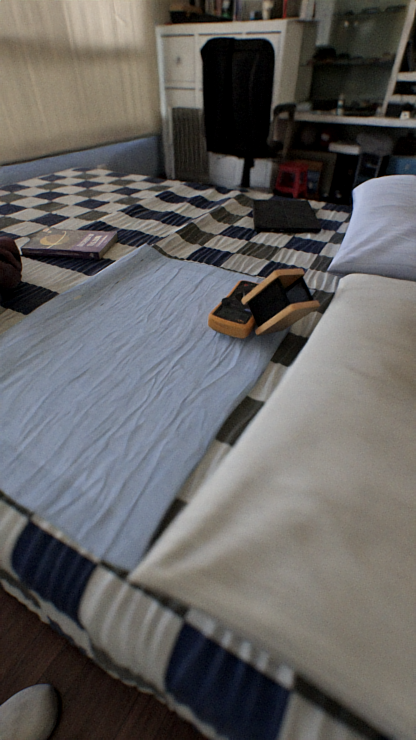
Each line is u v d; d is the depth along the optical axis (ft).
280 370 2.047
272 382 1.963
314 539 0.911
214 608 0.904
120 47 9.569
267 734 0.983
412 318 1.631
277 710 0.990
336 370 1.331
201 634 1.099
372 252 2.554
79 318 2.428
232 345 2.209
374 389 1.241
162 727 2.294
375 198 3.209
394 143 11.132
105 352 2.149
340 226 3.872
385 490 0.966
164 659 1.101
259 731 0.995
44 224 3.859
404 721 0.765
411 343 1.484
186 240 3.507
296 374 1.429
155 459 1.569
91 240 3.337
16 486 1.466
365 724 0.960
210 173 11.960
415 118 8.867
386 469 1.016
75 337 2.266
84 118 9.355
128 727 2.294
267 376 2.008
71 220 3.980
